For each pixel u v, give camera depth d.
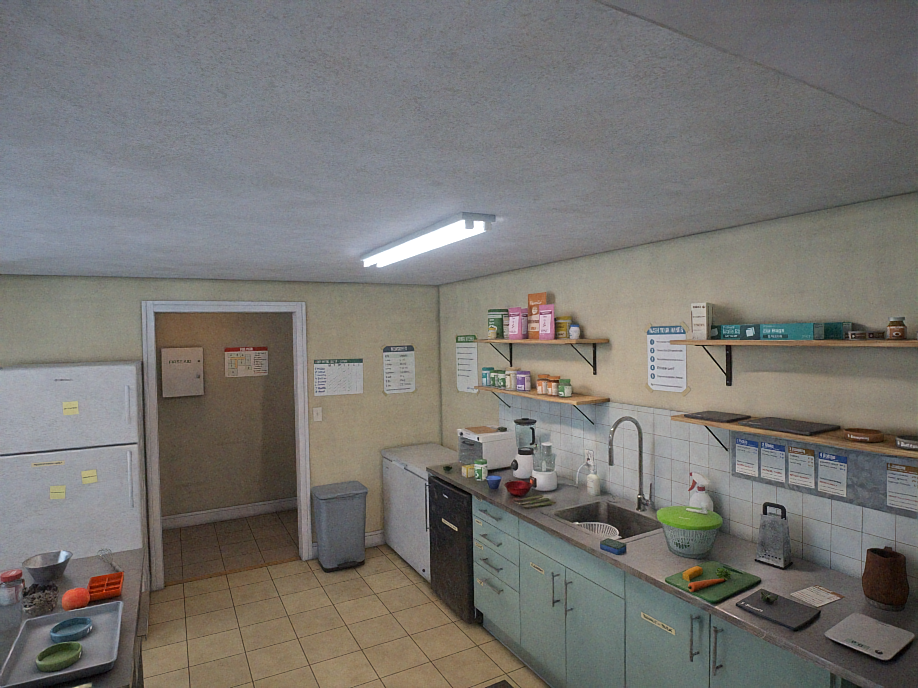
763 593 1.761
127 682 1.427
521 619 2.836
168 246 2.567
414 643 3.147
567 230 2.386
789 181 1.622
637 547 2.279
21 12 0.696
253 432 5.488
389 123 1.133
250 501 5.472
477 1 0.714
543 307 3.253
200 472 5.248
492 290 4.139
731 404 2.386
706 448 2.483
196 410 5.232
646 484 2.806
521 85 0.967
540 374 3.330
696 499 2.410
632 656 2.141
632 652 2.140
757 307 2.268
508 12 0.741
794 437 1.896
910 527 1.769
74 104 0.986
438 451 4.524
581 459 3.253
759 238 2.252
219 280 4.061
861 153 1.357
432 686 2.748
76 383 3.032
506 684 2.748
